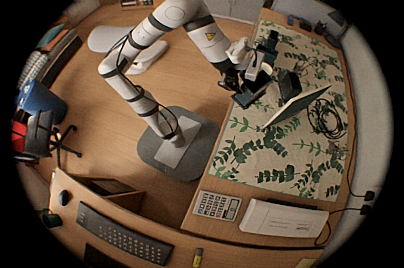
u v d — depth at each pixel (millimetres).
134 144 1393
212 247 507
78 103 1539
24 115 1251
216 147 634
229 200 556
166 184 1288
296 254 467
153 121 672
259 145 634
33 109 992
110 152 1369
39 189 908
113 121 1462
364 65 613
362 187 475
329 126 655
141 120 1461
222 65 394
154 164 1047
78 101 1548
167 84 1575
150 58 1516
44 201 804
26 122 1314
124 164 1337
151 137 1103
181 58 1681
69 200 550
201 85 1566
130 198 984
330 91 718
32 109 981
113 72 437
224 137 645
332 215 517
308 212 477
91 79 1637
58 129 1423
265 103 690
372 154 484
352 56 750
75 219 520
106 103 1525
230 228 534
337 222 500
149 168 1329
